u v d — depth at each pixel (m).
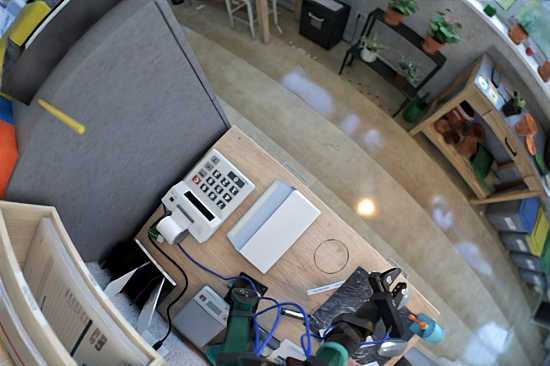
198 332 0.540
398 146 1.505
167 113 0.407
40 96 0.180
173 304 0.578
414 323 0.535
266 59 1.630
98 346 0.200
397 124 1.528
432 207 1.436
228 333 0.300
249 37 1.673
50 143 0.208
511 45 0.567
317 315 0.564
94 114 0.255
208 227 0.552
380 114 1.542
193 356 0.521
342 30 1.474
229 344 0.268
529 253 1.073
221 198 0.585
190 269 0.593
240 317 0.369
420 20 0.975
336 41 1.578
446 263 1.371
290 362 0.513
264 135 1.537
